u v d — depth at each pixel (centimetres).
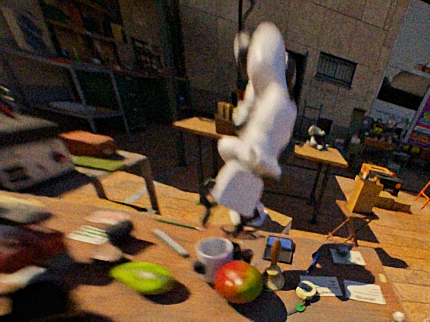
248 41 62.9
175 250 58.5
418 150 678.3
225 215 105.0
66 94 287.5
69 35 277.7
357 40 574.1
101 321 40.2
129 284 44.2
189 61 582.7
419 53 624.0
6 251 37.4
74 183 97.0
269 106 42.5
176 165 279.0
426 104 700.8
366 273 71.4
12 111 201.8
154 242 60.2
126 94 309.2
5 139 75.4
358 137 478.6
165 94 397.0
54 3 259.7
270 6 525.6
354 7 534.7
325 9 534.0
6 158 76.5
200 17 531.0
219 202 45.0
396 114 714.9
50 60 223.9
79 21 271.3
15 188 80.5
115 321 40.8
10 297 33.9
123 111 308.8
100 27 298.2
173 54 521.8
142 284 43.4
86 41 301.0
